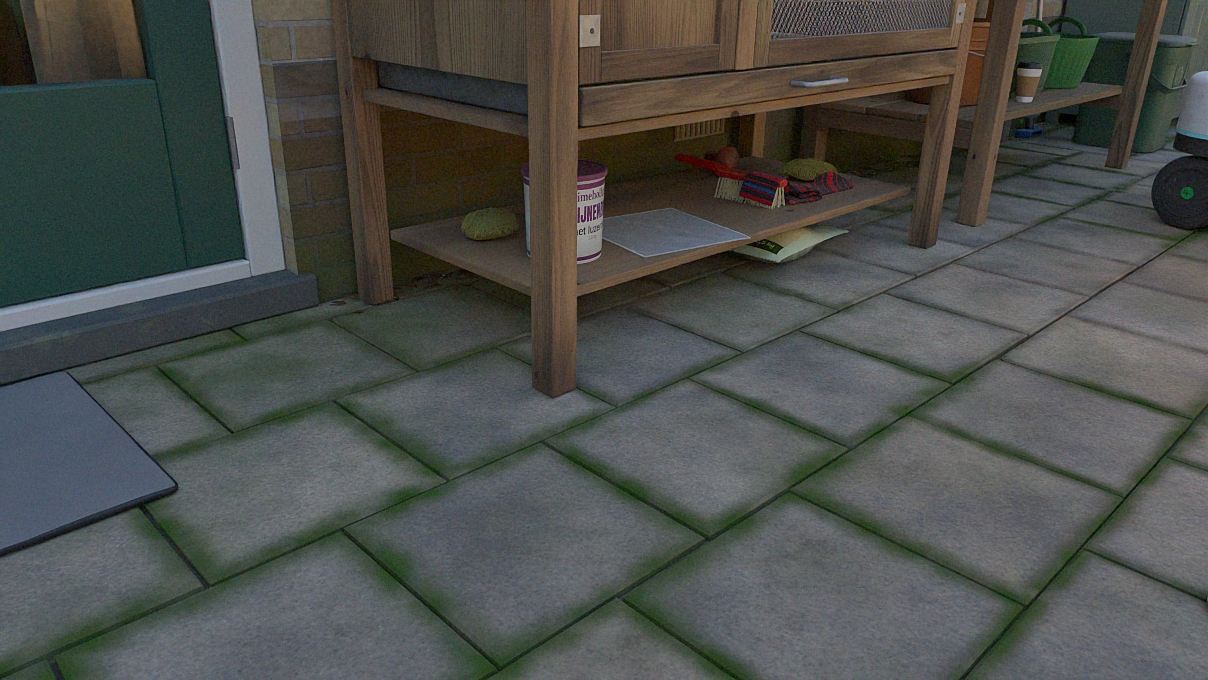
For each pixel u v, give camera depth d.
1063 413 1.313
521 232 1.646
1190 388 1.399
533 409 1.294
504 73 1.213
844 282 1.841
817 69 1.550
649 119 1.309
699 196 1.928
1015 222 2.312
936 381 1.407
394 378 1.384
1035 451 1.208
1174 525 1.050
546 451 1.181
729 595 0.920
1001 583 0.945
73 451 1.137
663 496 1.088
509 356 1.467
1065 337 1.586
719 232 1.665
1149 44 2.808
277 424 1.238
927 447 1.212
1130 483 1.136
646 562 0.967
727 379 1.399
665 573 0.951
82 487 1.059
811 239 1.944
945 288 1.818
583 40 1.164
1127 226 2.292
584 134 1.227
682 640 0.865
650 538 1.008
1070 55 2.771
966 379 1.416
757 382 1.391
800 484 1.119
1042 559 0.985
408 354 1.465
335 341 1.507
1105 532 1.035
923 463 1.172
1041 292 1.807
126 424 1.230
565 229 1.241
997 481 1.134
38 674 0.800
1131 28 3.509
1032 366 1.468
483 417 1.267
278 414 1.264
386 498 1.074
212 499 1.064
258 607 0.888
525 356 1.468
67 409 1.238
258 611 0.883
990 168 2.213
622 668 0.820
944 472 1.152
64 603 0.888
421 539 0.997
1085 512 1.073
